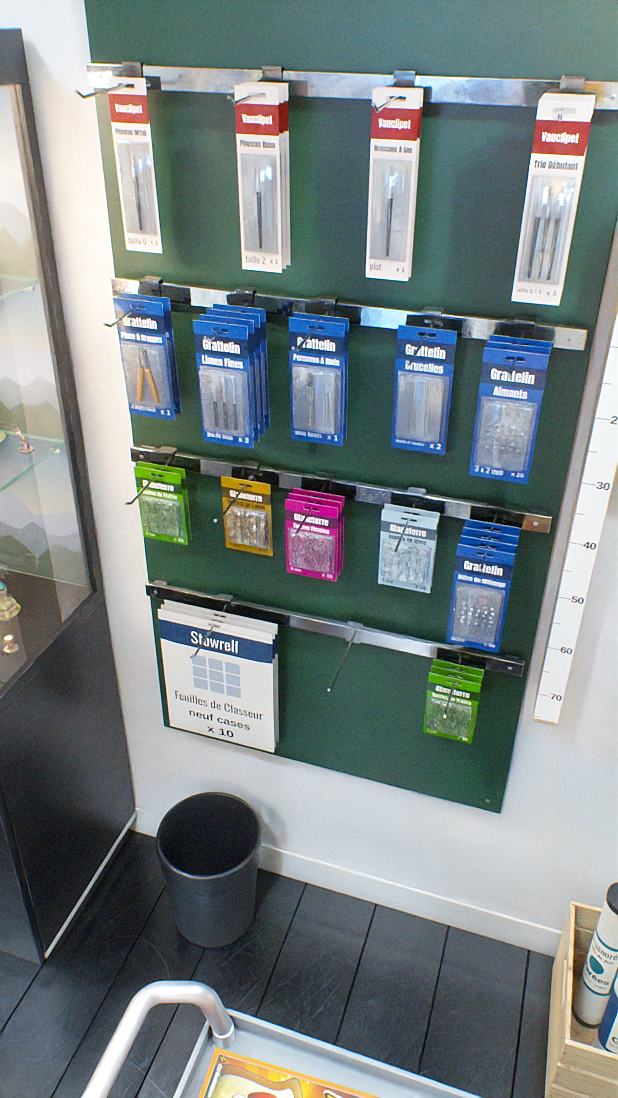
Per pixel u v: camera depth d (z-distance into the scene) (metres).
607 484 1.192
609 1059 1.512
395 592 1.532
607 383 1.122
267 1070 0.888
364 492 1.412
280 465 1.473
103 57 1.218
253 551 1.530
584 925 1.784
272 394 1.407
